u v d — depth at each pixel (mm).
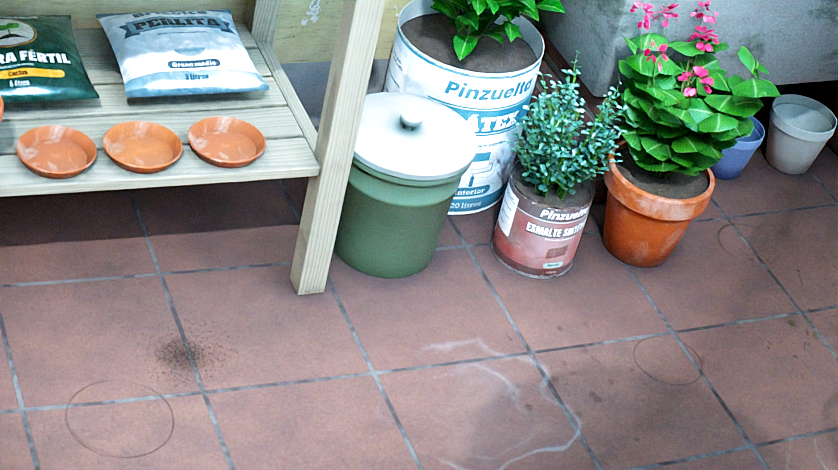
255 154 2645
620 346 2768
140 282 2754
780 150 3298
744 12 2958
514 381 2656
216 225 2923
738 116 2834
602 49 2928
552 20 3116
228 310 2722
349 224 2830
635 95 2865
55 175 2504
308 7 3082
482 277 2892
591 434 2563
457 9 3020
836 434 2622
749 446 2577
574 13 3025
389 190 2738
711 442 2576
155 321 2672
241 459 2421
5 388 2482
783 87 3603
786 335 2847
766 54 3043
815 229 3156
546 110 2851
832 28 3059
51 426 2425
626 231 2938
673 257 3016
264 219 2958
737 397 2682
